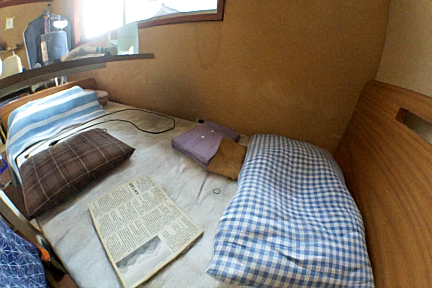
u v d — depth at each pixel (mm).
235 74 733
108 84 1189
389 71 358
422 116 176
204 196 423
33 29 720
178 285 225
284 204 322
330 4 406
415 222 143
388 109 306
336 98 581
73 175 338
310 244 216
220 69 751
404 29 236
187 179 479
